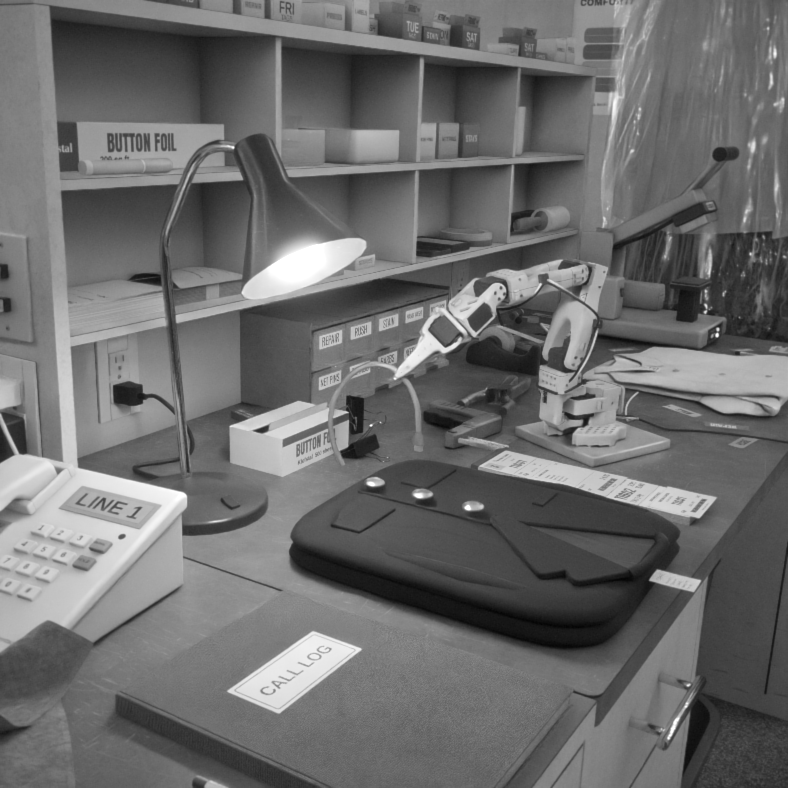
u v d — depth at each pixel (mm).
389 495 1077
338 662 795
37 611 808
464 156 1834
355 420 1403
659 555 933
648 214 2021
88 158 1131
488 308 1211
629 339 2036
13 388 1074
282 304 1584
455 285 2074
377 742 697
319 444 1295
